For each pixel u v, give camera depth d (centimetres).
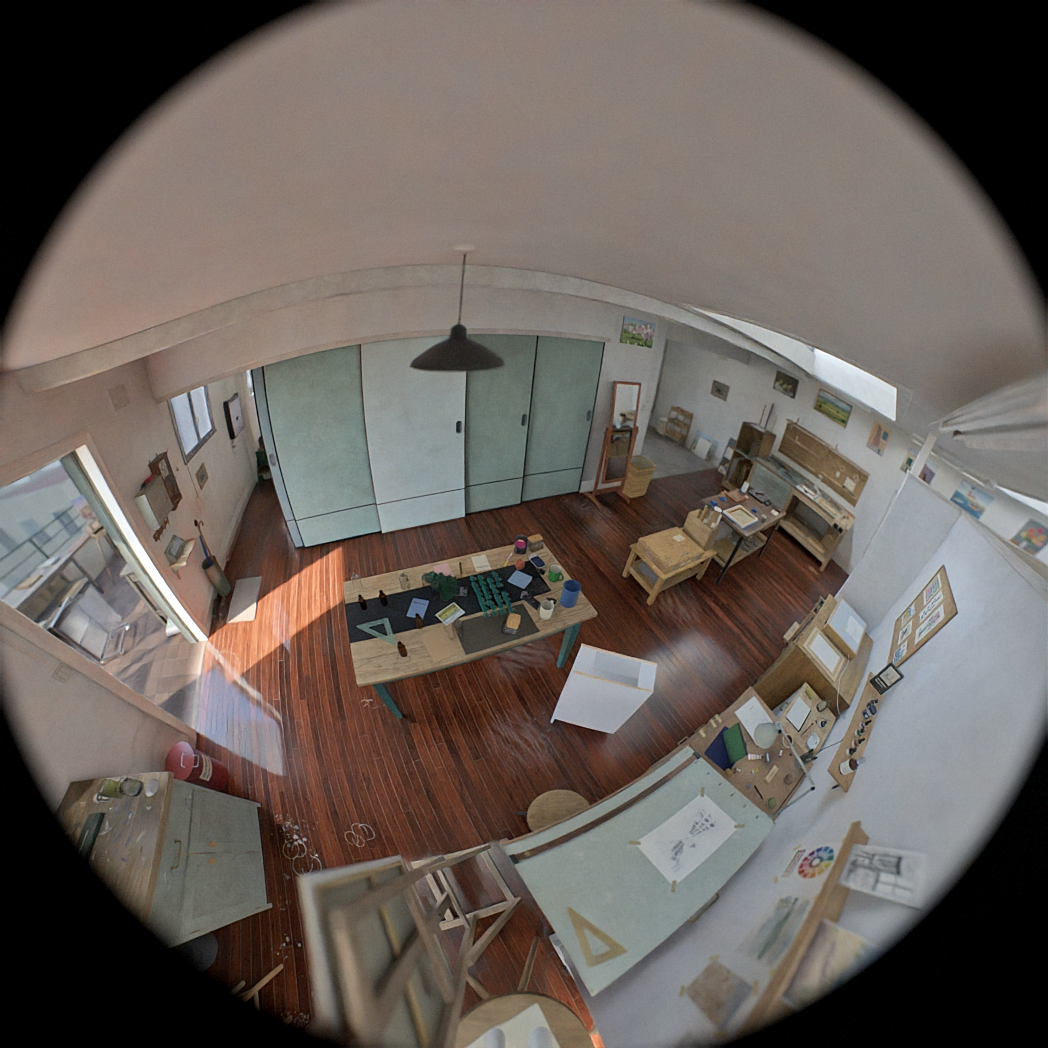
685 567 298.5
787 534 441.2
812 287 39.8
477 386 314.0
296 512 291.4
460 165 26.3
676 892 54.9
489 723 204.1
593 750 190.5
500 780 168.0
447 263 131.8
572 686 169.6
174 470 175.7
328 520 316.4
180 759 78.2
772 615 298.4
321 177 21.0
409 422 300.5
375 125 13.6
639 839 83.6
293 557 305.5
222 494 289.5
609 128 15.4
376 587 201.5
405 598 197.9
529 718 210.5
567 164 25.6
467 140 19.4
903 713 59.9
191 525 204.8
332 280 110.9
